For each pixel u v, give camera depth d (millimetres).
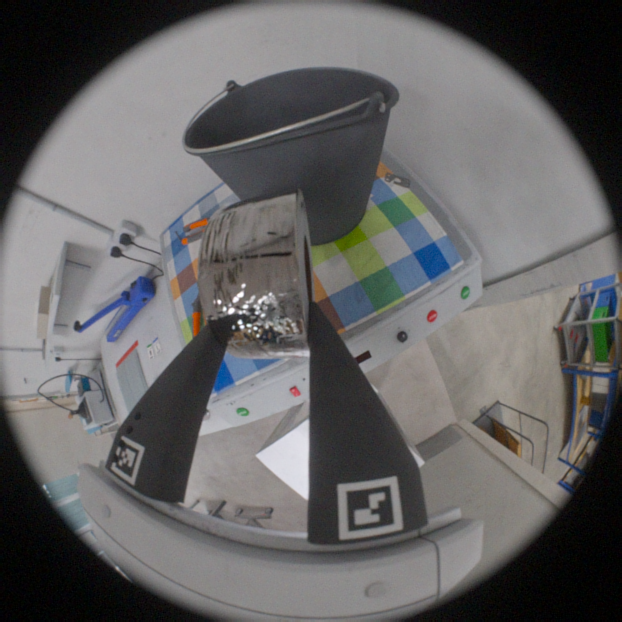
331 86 165
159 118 192
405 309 344
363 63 192
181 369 80
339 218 280
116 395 649
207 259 87
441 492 552
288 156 137
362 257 355
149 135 216
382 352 391
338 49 153
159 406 61
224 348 112
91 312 549
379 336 374
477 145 180
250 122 229
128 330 647
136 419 54
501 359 1027
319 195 207
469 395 1065
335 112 92
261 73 199
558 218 97
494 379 1024
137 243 496
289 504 1209
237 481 1321
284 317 92
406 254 340
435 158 316
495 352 1050
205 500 1358
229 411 423
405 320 366
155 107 157
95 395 584
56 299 204
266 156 134
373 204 362
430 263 329
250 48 115
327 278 364
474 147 190
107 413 609
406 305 343
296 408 908
